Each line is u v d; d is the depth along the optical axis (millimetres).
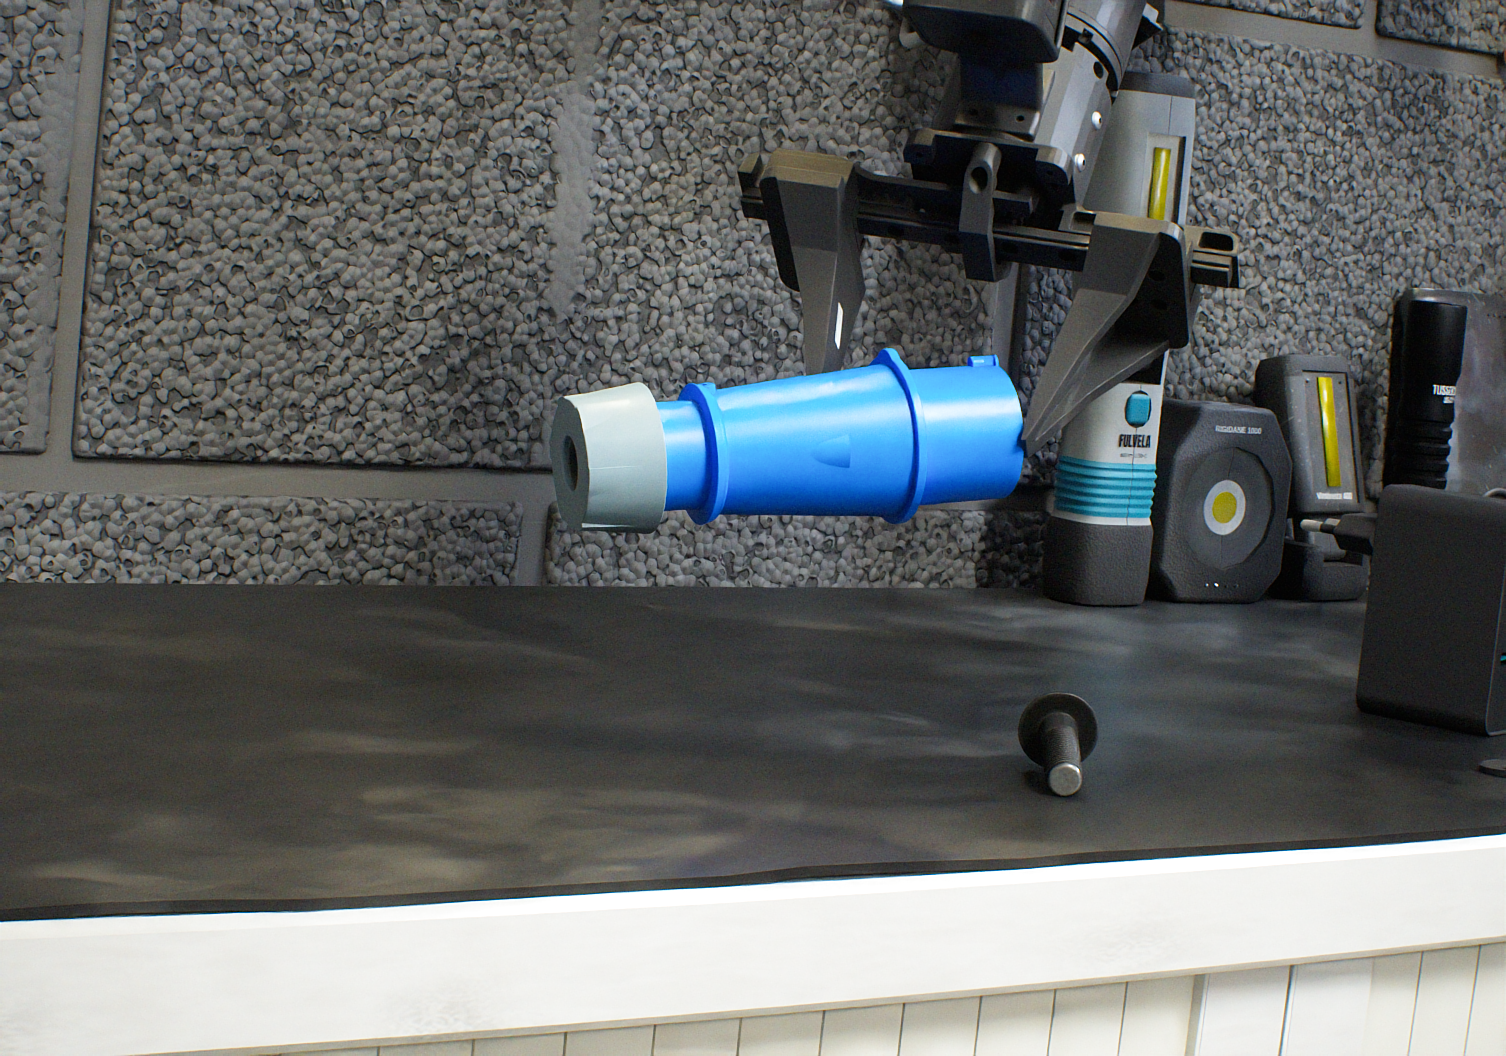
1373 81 1650
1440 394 1610
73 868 799
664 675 1183
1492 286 1723
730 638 1287
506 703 1094
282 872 820
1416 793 1089
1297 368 1589
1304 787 1082
